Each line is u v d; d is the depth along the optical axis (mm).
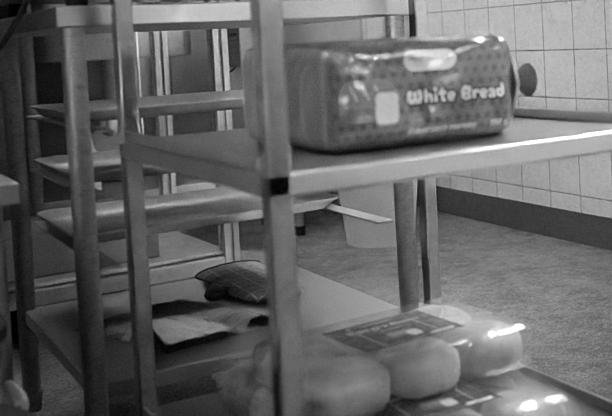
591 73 3053
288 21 1755
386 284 2752
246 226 3741
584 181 3114
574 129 1223
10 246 2334
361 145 1086
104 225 1815
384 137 1098
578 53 3098
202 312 1810
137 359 1388
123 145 1373
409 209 1726
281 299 951
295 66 1108
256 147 1201
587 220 3108
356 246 3261
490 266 2901
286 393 955
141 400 1390
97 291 1442
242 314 1721
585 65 3074
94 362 1439
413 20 1634
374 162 1009
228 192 2095
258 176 965
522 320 2343
